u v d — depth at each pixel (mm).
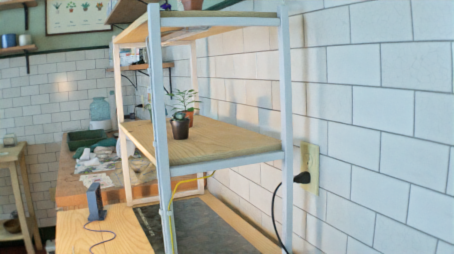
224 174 1323
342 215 735
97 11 2714
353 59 660
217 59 1269
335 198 753
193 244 950
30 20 2522
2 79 2495
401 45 546
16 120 2579
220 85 1269
